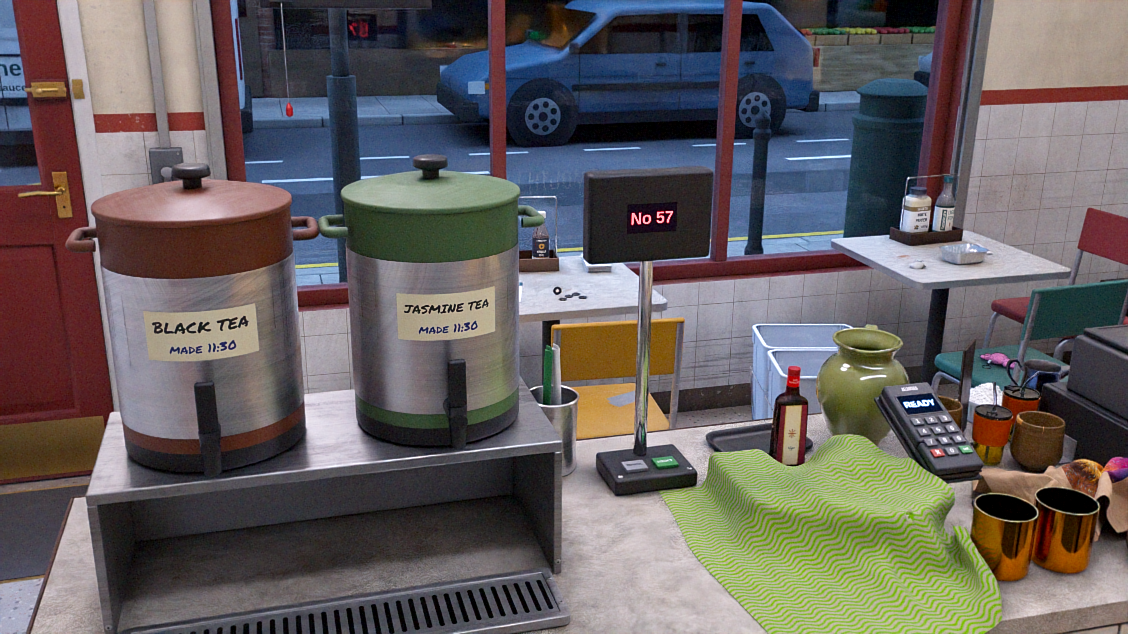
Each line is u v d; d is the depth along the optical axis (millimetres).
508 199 1337
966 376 1874
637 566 1493
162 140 3488
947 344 4627
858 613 1390
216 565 1488
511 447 1393
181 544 1541
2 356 3602
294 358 1359
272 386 1322
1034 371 1976
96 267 3587
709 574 1475
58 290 3590
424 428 1371
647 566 1493
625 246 1628
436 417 1367
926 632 1354
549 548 1481
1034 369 2031
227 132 3623
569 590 1435
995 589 1408
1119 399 1735
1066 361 4830
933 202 4457
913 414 1664
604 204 1598
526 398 1544
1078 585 1463
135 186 3541
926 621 1375
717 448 1826
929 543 1478
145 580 1453
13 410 3671
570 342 2864
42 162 3448
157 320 1242
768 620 1372
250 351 1285
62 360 3662
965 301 4582
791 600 1415
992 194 4451
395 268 1308
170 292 1231
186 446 1293
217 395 1280
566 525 1598
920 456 1621
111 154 3492
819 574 1476
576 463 1795
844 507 1507
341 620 1345
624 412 3165
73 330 3632
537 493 1527
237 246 1243
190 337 1249
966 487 1728
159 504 1537
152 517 1540
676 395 2995
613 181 1591
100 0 3347
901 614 1387
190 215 1218
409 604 1379
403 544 1543
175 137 3527
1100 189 4588
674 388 2985
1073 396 1823
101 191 3505
